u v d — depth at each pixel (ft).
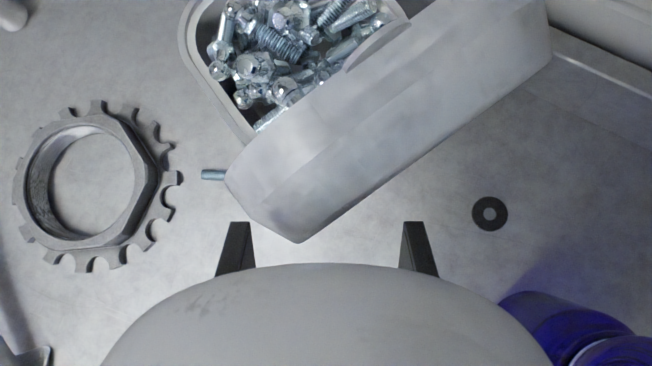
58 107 1.105
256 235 1.010
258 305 0.183
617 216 0.939
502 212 0.957
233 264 0.270
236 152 1.043
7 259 1.061
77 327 1.020
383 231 0.983
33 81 1.123
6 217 1.076
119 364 0.186
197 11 0.693
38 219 1.000
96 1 1.138
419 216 0.980
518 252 0.948
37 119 1.106
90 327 1.017
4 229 1.073
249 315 0.179
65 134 1.033
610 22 0.753
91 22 1.131
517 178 0.971
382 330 0.170
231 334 0.172
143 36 1.110
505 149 0.982
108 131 1.013
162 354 0.175
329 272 0.201
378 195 0.995
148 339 0.188
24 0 1.160
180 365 0.166
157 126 1.059
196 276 1.010
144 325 0.201
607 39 0.795
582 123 0.974
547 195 0.959
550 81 0.900
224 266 0.269
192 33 0.689
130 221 0.981
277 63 0.650
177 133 1.064
